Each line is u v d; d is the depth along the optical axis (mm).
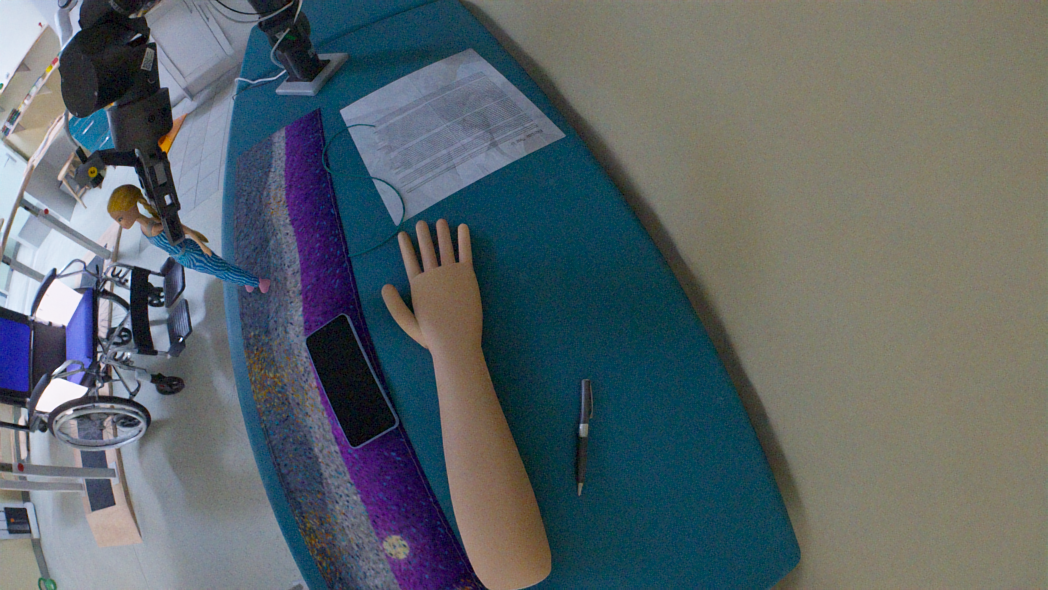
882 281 193
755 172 301
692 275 498
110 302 1201
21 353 402
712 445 379
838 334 259
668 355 421
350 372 412
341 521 353
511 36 690
